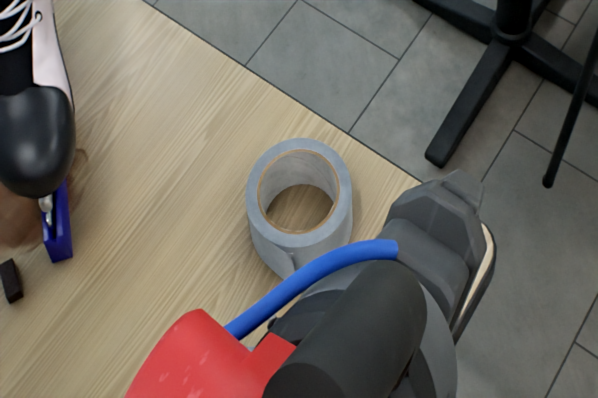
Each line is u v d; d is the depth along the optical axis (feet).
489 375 5.389
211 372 1.042
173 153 3.206
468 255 1.530
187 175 3.154
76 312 2.923
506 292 5.648
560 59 6.297
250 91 3.317
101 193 3.147
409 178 3.072
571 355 5.408
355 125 6.384
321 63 6.692
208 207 3.081
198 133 3.241
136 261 2.999
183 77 3.377
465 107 6.195
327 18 6.908
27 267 3.022
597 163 6.062
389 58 6.662
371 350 0.991
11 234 3.090
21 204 3.149
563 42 6.601
